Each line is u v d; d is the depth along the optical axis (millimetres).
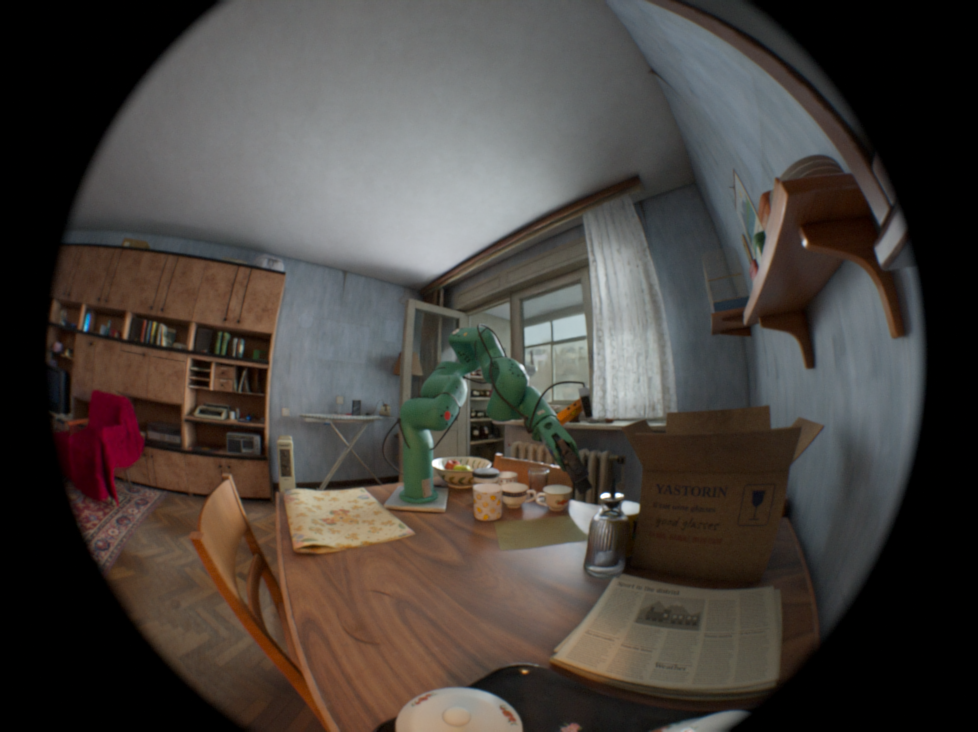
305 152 1152
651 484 364
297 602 212
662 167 1279
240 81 421
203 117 466
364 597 275
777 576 132
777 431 188
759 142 217
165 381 1123
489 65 776
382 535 490
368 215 1956
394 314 3335
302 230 1991
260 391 2003
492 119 1131
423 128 1173
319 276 2668
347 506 616
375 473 2878
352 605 249
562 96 932
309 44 436
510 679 143
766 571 162
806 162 69
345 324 2866
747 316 404
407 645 193
